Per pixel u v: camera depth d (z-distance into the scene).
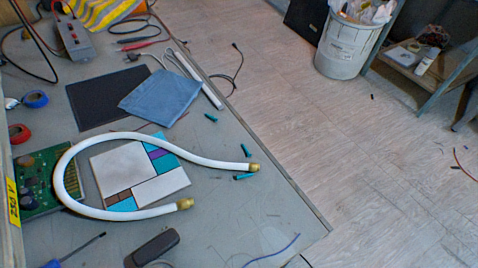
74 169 0.548
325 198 1.457
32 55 0.797
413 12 2.322
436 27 2.219
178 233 0.497
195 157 0.584
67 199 0.490
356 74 2.130
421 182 1.563
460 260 1.294
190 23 2.517
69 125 0.640
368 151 1.683
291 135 1.726
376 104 1.967
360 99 1.991
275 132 1.733
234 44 2.297
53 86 0.720
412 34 2.402
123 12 0.944
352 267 1.242
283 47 2.362
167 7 2.682
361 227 1.367
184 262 0.466
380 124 1.840
